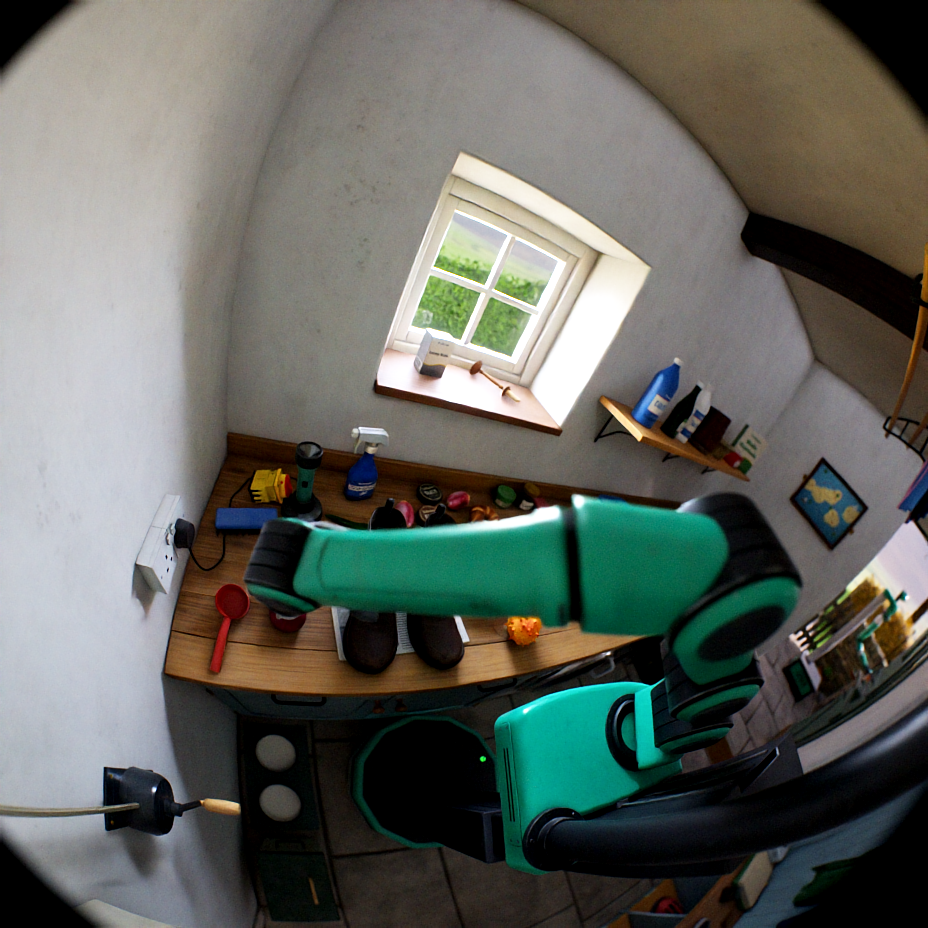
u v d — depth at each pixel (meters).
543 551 0.150
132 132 0.101
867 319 0.435
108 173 0.107
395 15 0.238
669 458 1.260
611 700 0.365
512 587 0.152
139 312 0.257
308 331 0.680
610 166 0.524
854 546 0.804
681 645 0.134
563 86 0.385
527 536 0.160
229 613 0.502
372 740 0.852
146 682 0.291
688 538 0.136
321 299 0.641
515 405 1.013
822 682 1.722
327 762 0.868
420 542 0.184
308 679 0.478
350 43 0.274
